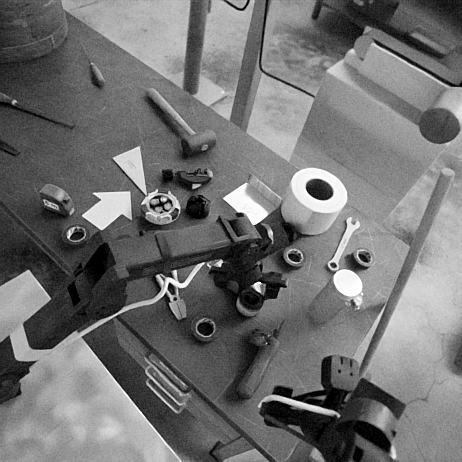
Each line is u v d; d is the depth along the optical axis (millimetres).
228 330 860
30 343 594
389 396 448
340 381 520
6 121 1095
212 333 830
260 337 844
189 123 1223
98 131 1135
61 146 1077
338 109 1715
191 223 1006
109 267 560
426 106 1577
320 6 3536
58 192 910
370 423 436
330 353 870
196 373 795
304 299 937
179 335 834
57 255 890
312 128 1870
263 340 827
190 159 1135
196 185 1066
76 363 779
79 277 568
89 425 720
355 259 1010
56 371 763
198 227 623
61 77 1244
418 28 3479
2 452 670
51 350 630
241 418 760
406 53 1554
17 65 1242
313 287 961
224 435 1035
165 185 1063
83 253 564
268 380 812
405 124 1556
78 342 803
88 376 769
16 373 647
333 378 518
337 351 876
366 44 1607
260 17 1598
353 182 1905
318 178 1032
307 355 858
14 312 813
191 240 601
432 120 1379
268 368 827
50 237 912
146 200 975
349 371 531
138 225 974
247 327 871
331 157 1903
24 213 936
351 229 1083
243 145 1209
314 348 870
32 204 954
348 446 395
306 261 1002
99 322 635
